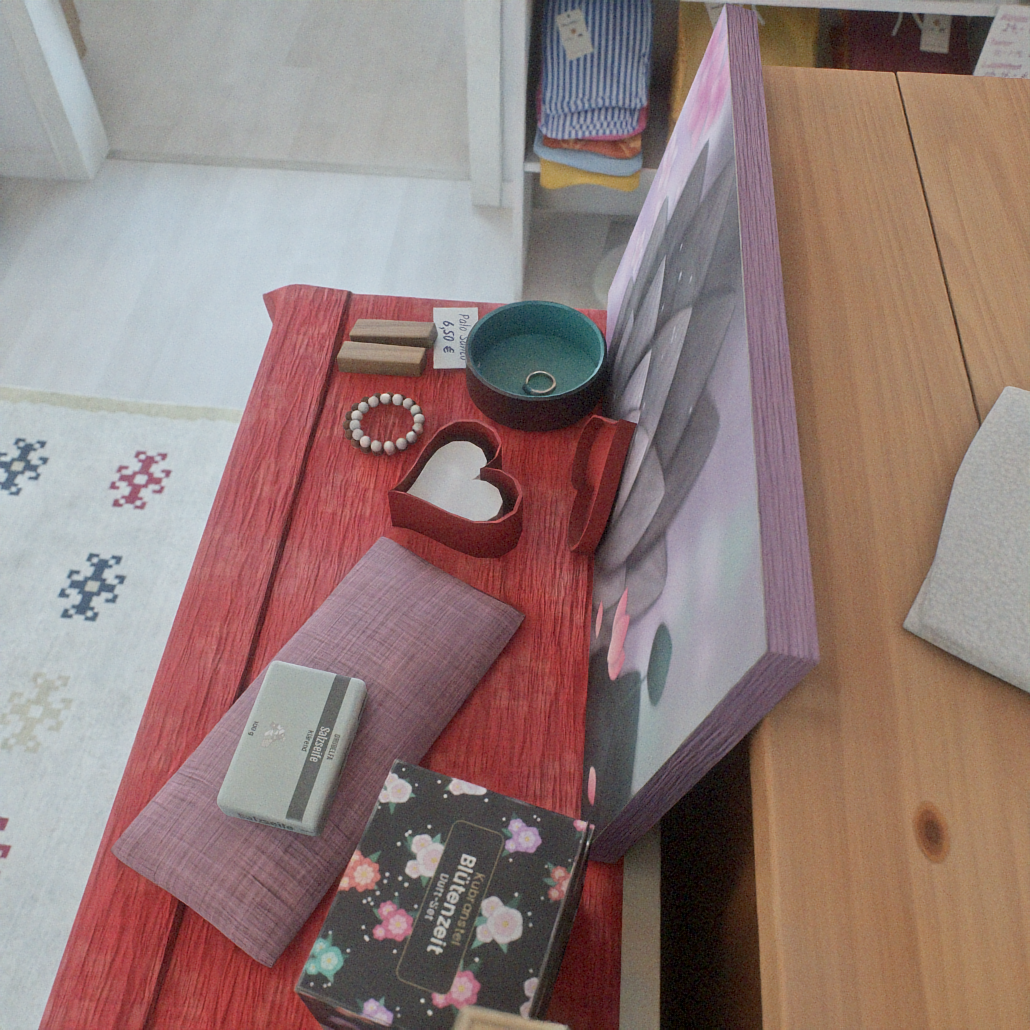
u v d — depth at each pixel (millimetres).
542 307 714
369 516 644
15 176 2304
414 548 630
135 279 2103
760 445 389
